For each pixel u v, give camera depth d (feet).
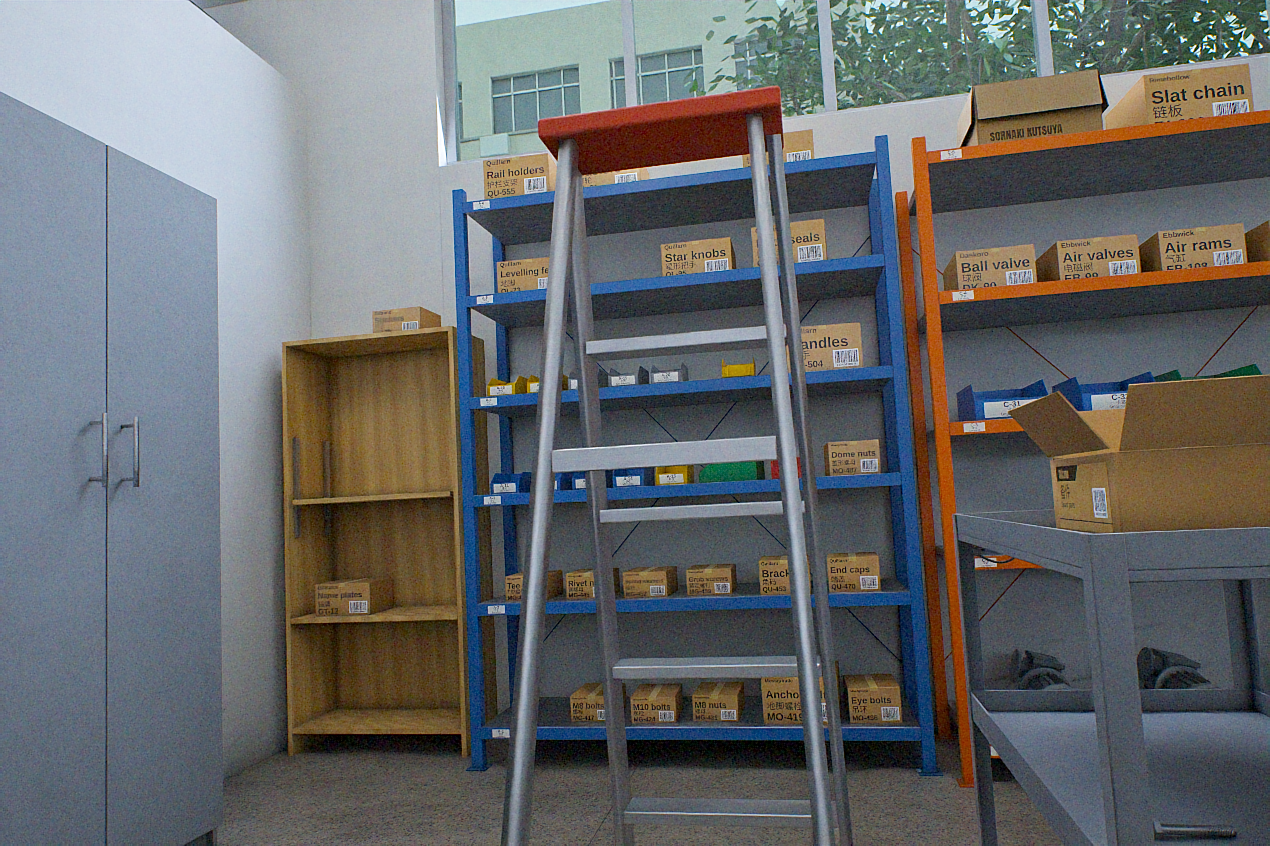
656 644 10.686
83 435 6.408
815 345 9.173
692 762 9.365
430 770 9.559
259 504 10.564
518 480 10.397
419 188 11.780
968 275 8.822
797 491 3.400
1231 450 3.557
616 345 4.639
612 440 10.986
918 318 10.349
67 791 6.070
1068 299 8.734
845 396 10.452
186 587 7.355
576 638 10.891
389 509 11.480
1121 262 8.550
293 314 11.551
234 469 10.146
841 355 9.116
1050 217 10.136
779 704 9.037
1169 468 3.598
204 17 10.156
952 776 8.490
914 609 8.721
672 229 11.032
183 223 7.618
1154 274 8.197
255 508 10.482
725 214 10.592
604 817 7.864
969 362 10.197
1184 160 9.009
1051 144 8.468
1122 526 3.618
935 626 9.888
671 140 4.327
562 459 3.693
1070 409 3.734
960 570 5.061
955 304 8.696
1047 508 9.911
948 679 9.988
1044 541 3.212
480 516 10.885
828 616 4.787
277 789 9.163
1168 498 3.591
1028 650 9.841
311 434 11.267
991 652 9.917
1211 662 9.467
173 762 7.075
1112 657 2.632
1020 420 4.545
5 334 5.831
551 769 9.372
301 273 11.804
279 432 11.066
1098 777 3.835
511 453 11.112
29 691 5.830
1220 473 3.559
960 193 9.678
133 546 6.810
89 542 6.397
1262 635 9.388
